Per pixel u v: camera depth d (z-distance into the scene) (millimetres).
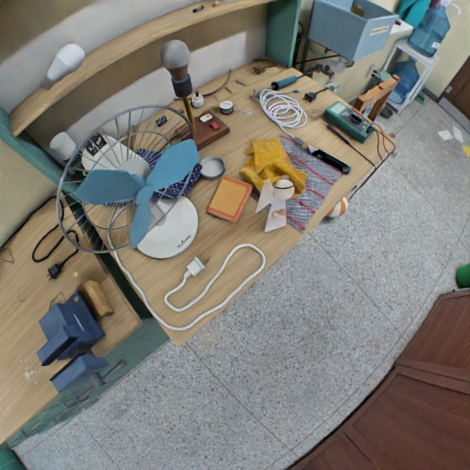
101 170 224
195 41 519
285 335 1275
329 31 613
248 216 536
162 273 503
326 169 567
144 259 513
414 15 800
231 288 491
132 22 367
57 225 541
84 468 999
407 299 1296
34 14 210
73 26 288
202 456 1067
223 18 498
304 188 527
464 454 364
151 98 594
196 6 402
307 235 1440
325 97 652
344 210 1312
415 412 724
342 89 1415
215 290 491
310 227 525
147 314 588
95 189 244
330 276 1362
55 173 444
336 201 542
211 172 566
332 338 1257
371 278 1348
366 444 781
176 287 494
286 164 531
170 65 359
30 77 306
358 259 1386
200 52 563
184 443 1094
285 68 700
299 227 524
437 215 1459
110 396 1176
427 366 894
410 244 1401
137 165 322
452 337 883
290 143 592
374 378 1168
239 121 621
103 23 326
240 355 1250
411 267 1355
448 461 393
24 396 410
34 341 457
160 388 1198
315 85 670
